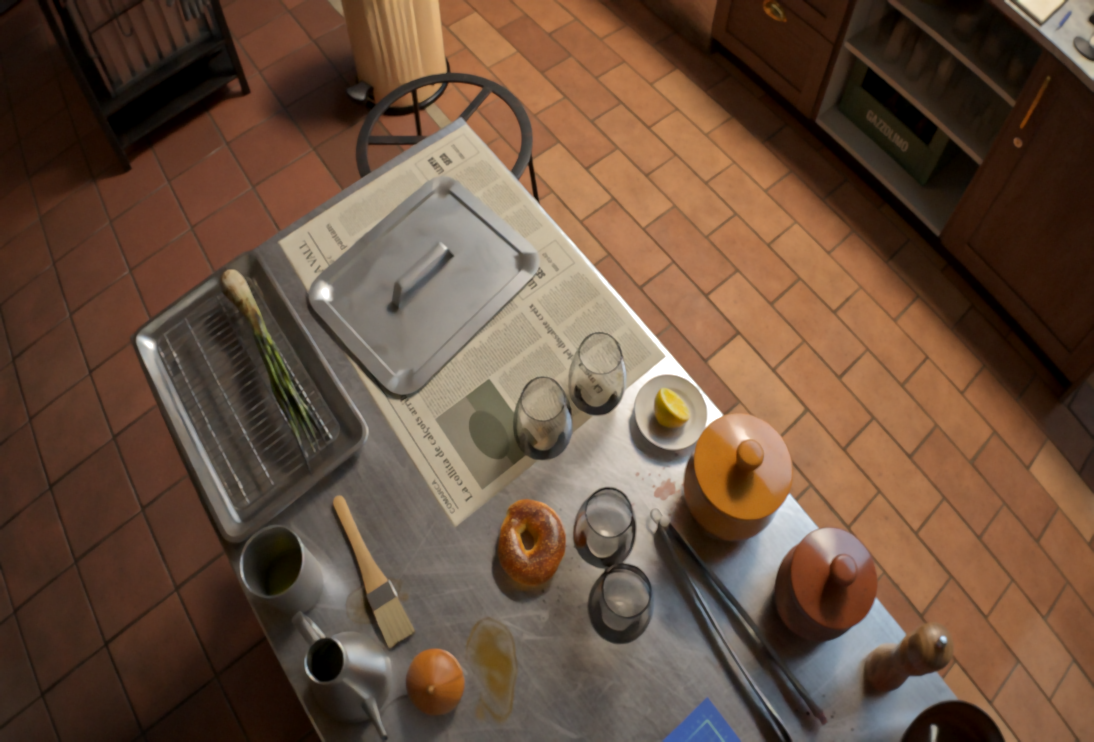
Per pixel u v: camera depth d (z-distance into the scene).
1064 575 1.809
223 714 1.666
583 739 0.865
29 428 2.001
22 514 1.877
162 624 1.759
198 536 1.869
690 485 0.931
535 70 2.662
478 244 1.194
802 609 0.838
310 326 1.127
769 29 2.366
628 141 2.501
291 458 1.028
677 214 2.358
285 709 1.679
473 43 2.732
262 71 2.681
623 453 1.036
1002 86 1.767
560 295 1.153
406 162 1.278
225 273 1.104
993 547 1.854
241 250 2.292
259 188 2.410
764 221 2.350
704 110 2.575
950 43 1.836
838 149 2.462
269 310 1.139
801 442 2.002
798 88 2.398
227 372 1.089
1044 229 1.832
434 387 1.080
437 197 1.239
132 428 2.008
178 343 1.112
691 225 2.339
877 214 2.373
